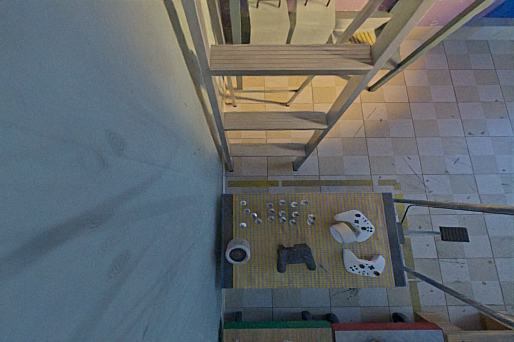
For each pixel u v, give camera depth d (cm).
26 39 10.2
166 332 27.3
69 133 12.7
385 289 93.2
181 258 33.9
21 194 9.9
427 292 93.0
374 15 96.6
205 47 34.2
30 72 10.4
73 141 13.0
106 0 16.3
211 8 36.2
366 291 93.0
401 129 108.4
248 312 91.3
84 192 13.8
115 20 17.4
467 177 103.4
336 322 83.4
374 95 112.2
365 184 102.6
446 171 104.0
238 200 73.3
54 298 11.5
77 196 13.2
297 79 114.1
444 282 93.8
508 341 76.8
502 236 97.8
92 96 14.6
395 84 113.6
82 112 13.7
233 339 73.2
